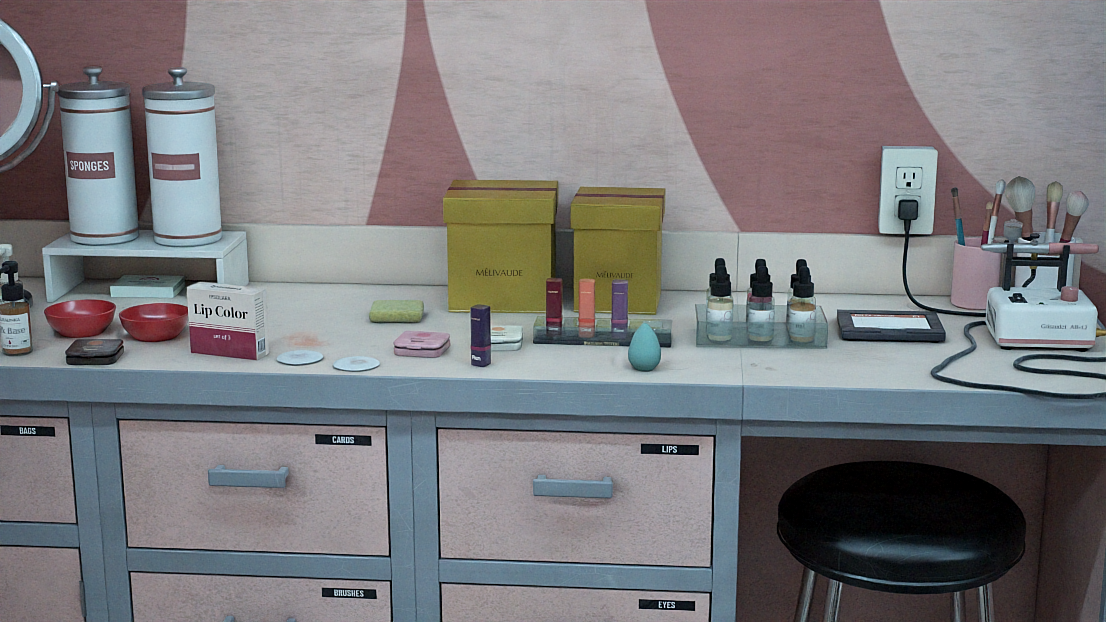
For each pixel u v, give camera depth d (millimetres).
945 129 2320
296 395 2030
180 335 2186
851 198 2357
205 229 2331
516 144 2380
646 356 2019
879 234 2360
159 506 2112
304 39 2367
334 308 2311
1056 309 2090
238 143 2416
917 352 2105
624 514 2059
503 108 2368
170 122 2277
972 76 2297
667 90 2340
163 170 2298
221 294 2072
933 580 2092
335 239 2423
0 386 2061
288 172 2421
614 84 2344
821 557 2142
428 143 2391
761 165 2356
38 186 2461
